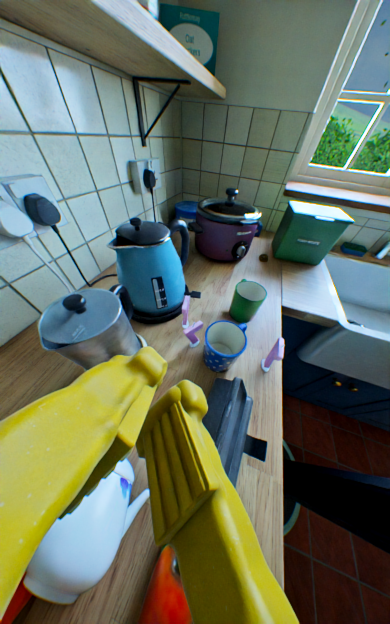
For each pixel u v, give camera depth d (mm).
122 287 283
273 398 316
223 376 336
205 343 291
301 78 533
